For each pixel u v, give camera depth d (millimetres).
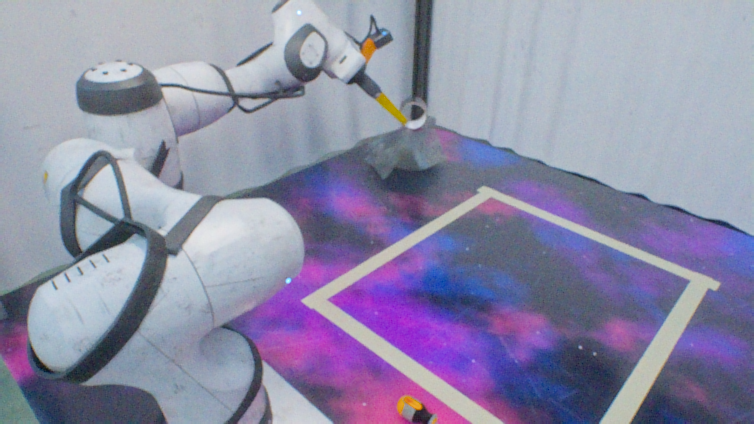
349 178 1396
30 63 887
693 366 850
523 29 1382
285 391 790
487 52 1482
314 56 969
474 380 821
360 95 1541
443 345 884
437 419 742
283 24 962
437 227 1195
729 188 1191
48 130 942
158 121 679
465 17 1481
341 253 1107
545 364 851
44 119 931
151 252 423
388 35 1074
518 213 1251
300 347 878
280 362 849
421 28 1531
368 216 1234
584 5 1233
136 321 411
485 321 935
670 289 1015
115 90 628
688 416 768
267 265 489
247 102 1237
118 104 634
